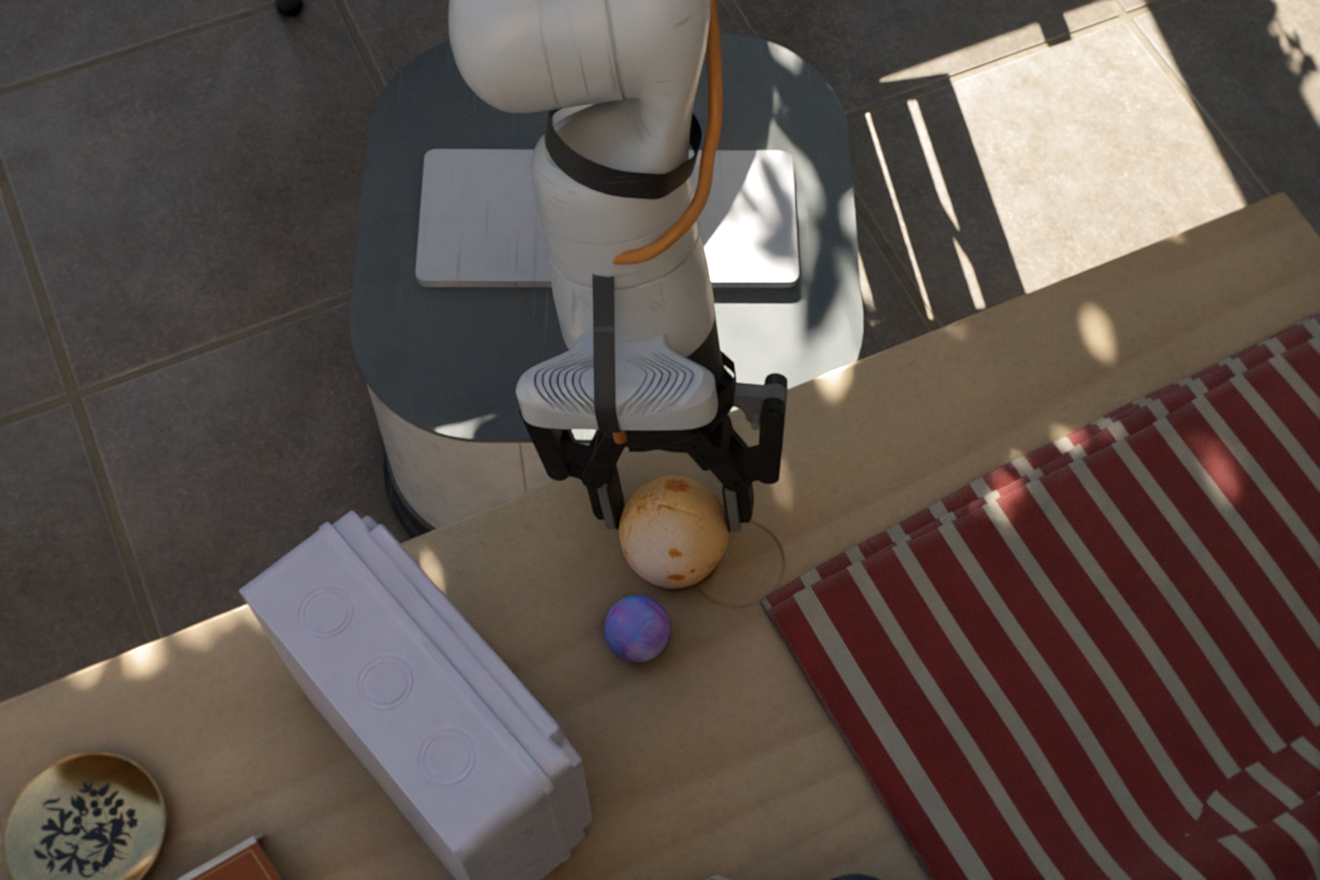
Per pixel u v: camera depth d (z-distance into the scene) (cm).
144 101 194.6
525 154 153.5
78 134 192.0
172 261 183.7
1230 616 89.7
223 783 84.5
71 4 201.7
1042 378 97.4
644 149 67.3
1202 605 89.9
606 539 91.7
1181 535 92.0
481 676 72.4
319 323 180.2
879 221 188.6
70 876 80.7
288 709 86.5
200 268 183.3
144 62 197.5
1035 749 85.8
